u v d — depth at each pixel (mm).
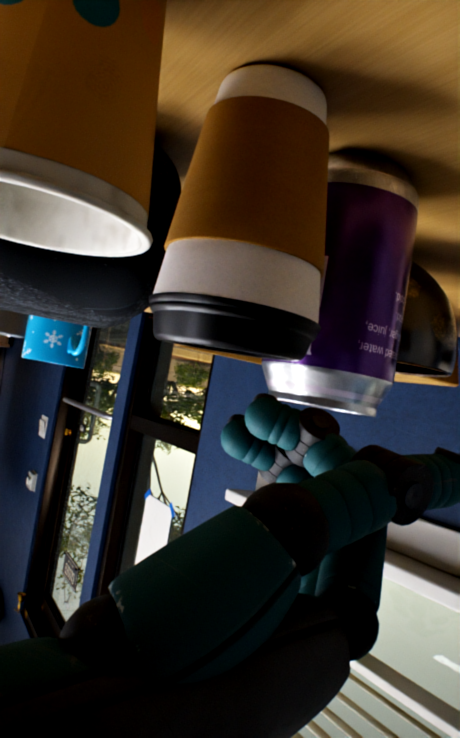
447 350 380
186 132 288
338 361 260
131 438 2047
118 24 148
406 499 123
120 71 148
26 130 133
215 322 196
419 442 881
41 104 135
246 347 198
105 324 313
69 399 2831
